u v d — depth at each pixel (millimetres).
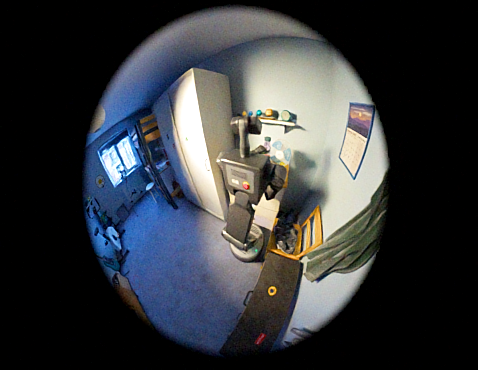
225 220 1722
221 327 526
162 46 303
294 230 939
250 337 264
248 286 943
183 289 880
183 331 389
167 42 289
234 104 1156
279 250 892
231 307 743
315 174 1093
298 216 1513
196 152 1141
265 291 562
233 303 783
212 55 801
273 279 627
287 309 394
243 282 991
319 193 869
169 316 506
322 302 205
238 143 1480
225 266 1177
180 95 768
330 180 654
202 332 440
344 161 436
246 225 715
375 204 92
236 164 556
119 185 1682
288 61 559
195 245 1429
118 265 654
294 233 921
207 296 849
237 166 560
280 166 522
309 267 382
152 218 1841
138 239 1376
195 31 301
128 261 932
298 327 203
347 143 388
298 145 1047
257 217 1468
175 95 792
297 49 417
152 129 1240
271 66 679
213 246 1417
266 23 255
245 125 469
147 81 728
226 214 1711
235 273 1094
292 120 931
